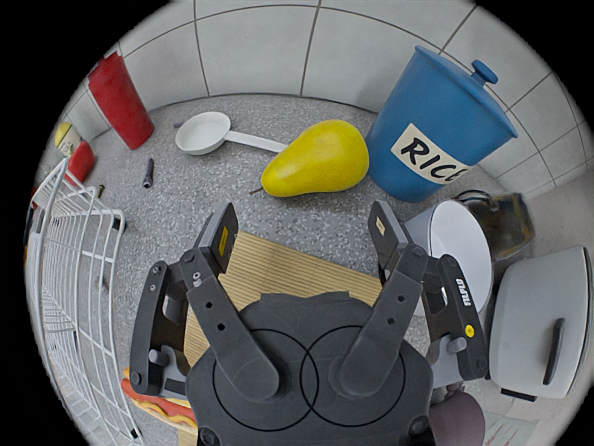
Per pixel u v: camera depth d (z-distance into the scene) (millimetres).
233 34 78
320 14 65
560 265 87
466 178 236
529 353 98
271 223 159
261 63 135
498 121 54
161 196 141
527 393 86
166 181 144
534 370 81
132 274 121
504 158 205
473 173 248
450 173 125
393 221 90
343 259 165
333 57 131
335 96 197
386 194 188
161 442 78
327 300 61
